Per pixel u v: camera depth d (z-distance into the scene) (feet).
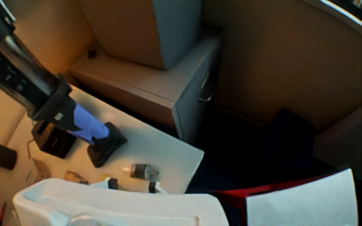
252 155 3.027
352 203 0.515
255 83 2.286
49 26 1.158
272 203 0.727
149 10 0.735
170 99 1.149
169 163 0.811
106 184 0.506
